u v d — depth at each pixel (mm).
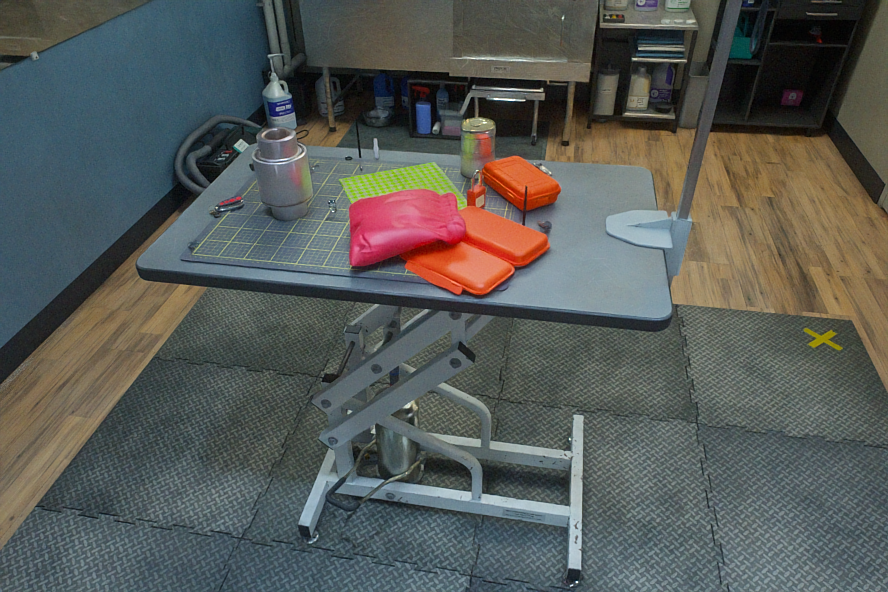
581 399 2086
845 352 2239
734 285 2568
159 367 2239
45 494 1842
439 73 3601
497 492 1813
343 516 1761
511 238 1167
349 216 1193
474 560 1653
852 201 3071
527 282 1113
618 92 4041
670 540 1688
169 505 1799
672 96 4024
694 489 1810
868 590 1577
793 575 1609
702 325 2364
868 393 2086
